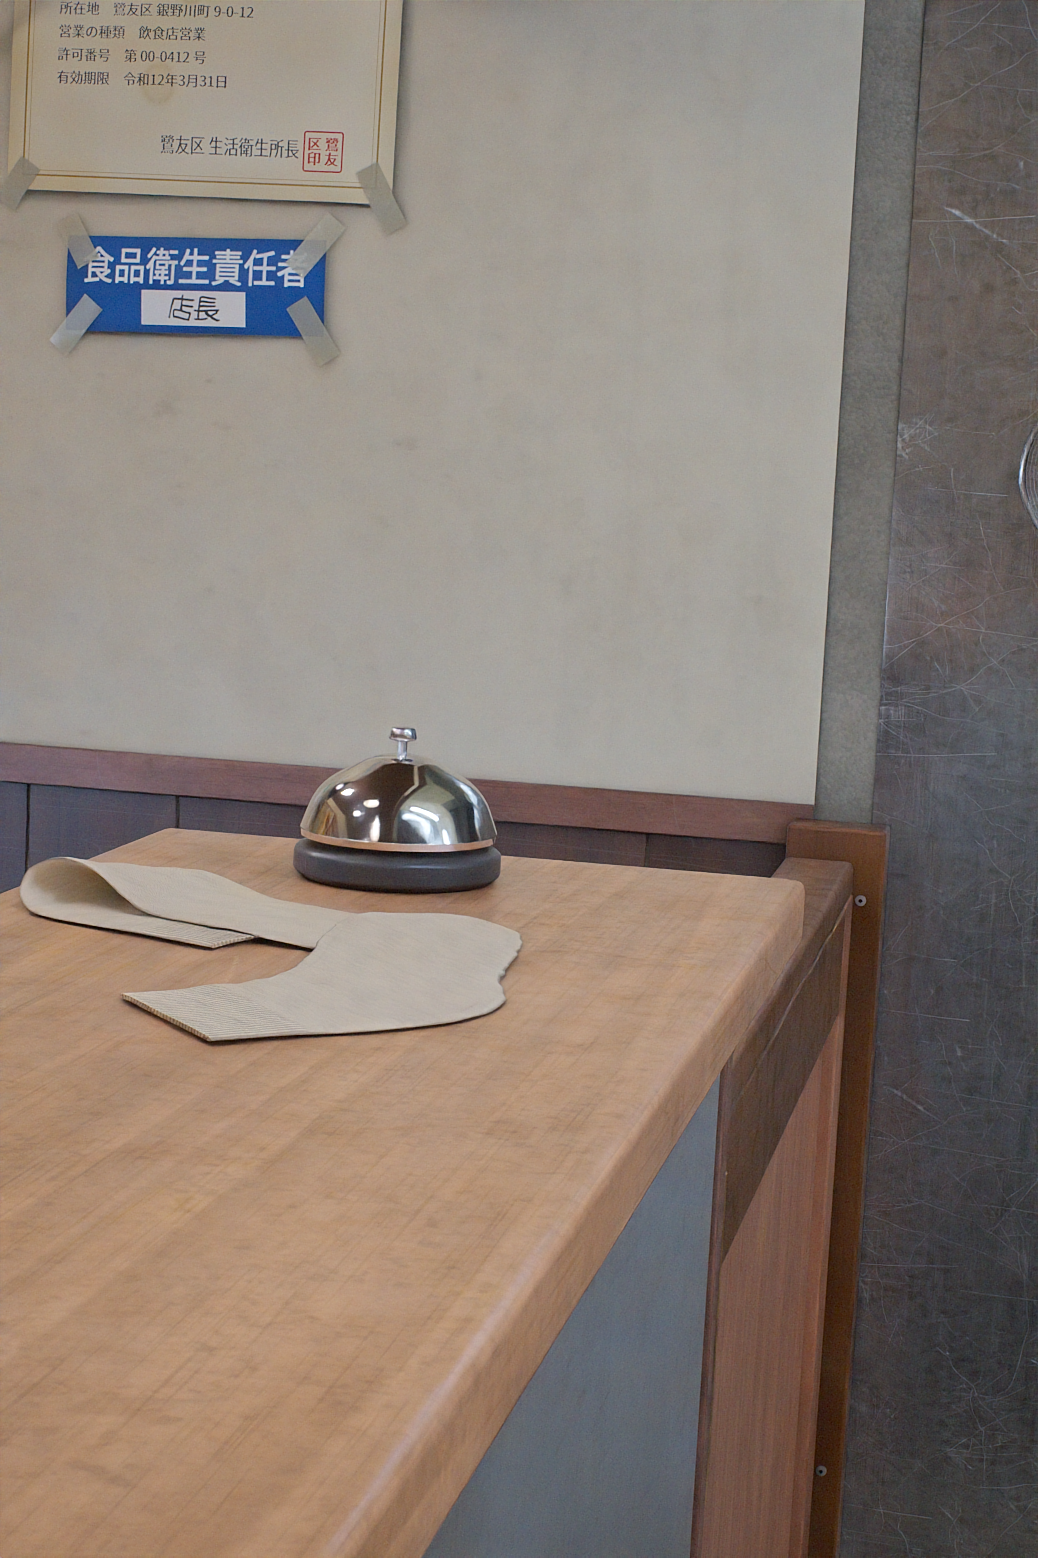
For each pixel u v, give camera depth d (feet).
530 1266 1.964
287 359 6.502
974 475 6.196
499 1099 2.444
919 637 6.263
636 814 6.429
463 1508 2.245
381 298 6.438
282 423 6.522
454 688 6.507
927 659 6.265
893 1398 6.478
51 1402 1.636
